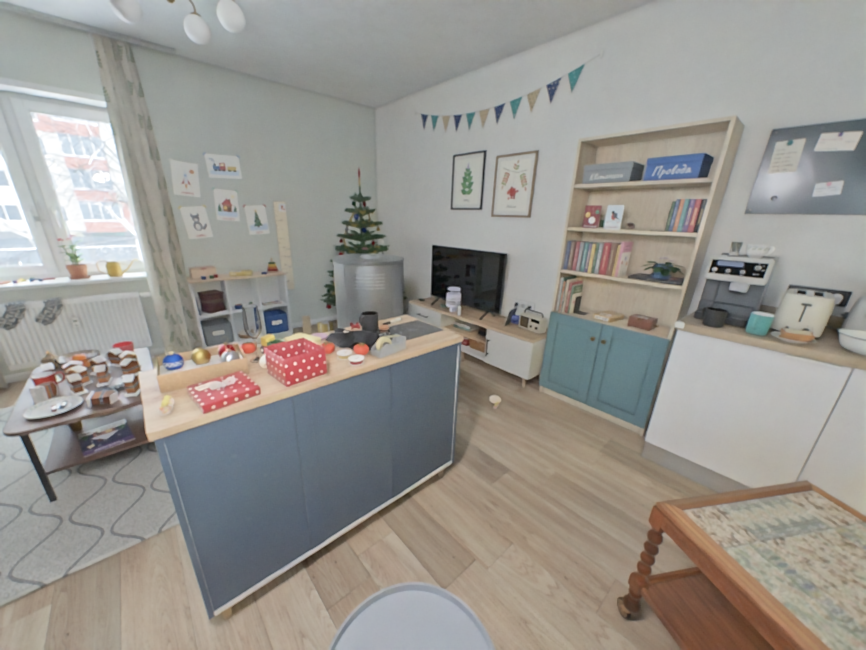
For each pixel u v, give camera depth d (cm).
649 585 113.1
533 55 257.1
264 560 118.8
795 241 176.0
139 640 112.6
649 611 125.0
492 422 237.6
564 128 251.0
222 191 333.1
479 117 304.2
